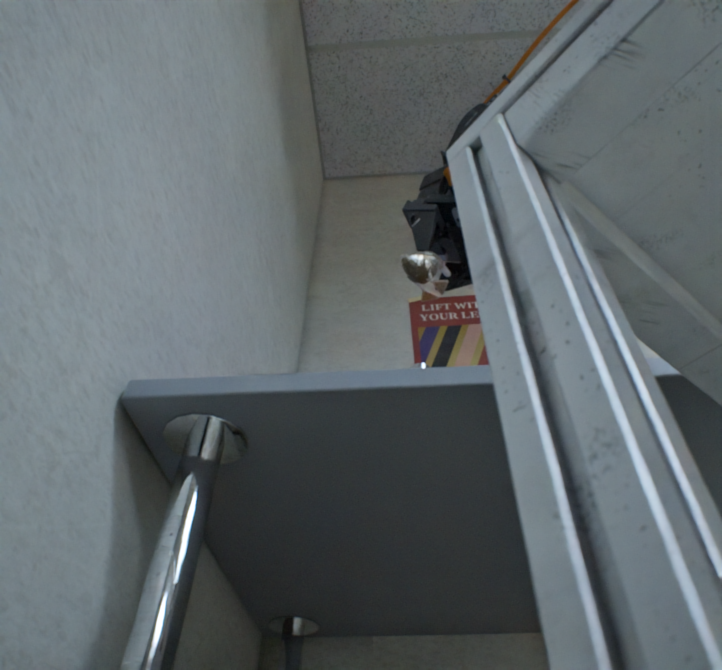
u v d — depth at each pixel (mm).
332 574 816
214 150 880
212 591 779
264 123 1242
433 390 524
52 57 459
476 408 542
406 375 531
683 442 167
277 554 771
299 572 812
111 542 519
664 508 128
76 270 483
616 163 312
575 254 227
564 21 1851
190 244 759
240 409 547
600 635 125
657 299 331
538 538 150
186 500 507
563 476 157
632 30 230
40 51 443
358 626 969
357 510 683
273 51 1374
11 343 396
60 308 457
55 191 457
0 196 391
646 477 134
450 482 636
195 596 716
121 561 535
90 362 499
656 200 328
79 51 500
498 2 1815
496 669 953
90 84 517
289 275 1457
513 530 716
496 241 240
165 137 689
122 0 587
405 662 973
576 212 291
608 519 136
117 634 519
